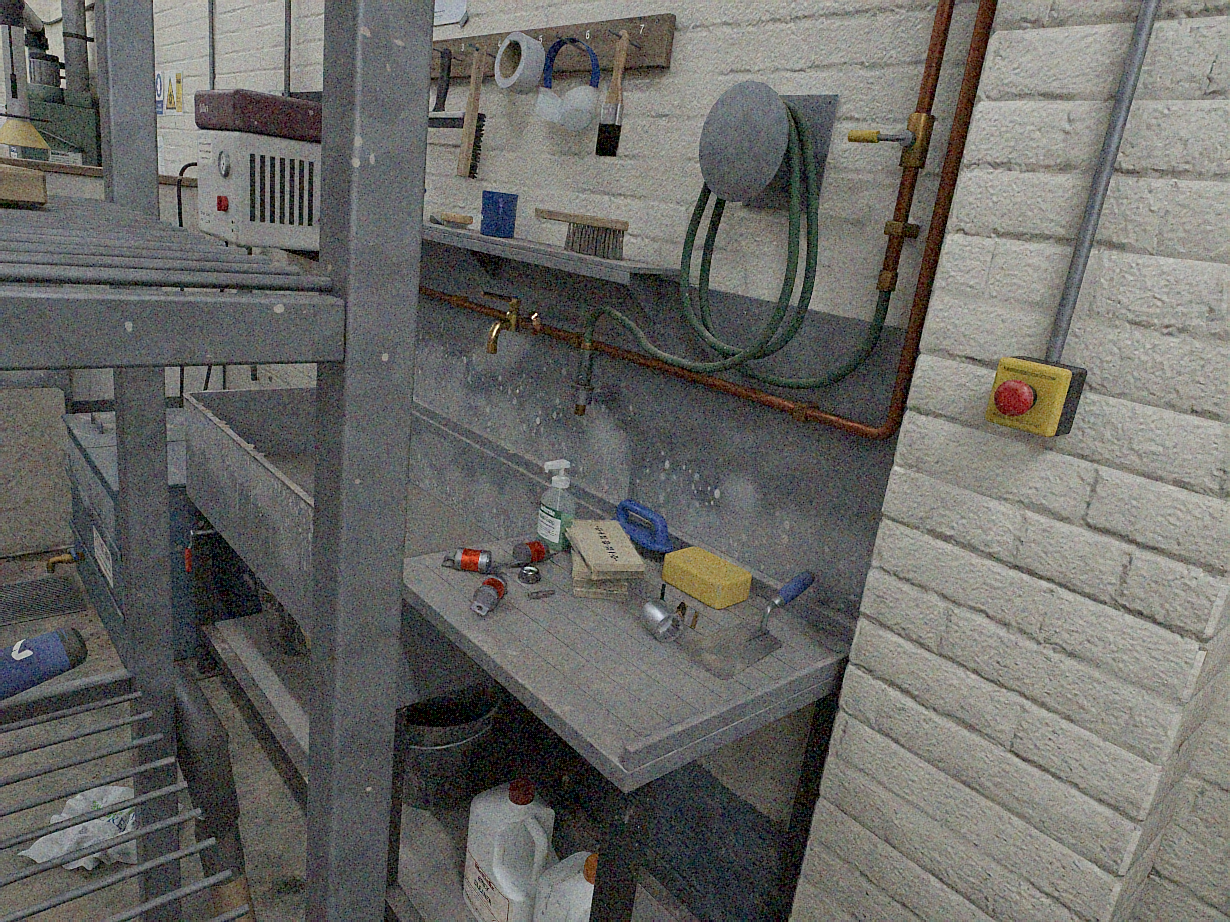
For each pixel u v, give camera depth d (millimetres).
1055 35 904
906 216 1190
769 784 1543
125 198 584
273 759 2166
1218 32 796
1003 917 1045
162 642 693
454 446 2184
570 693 1099
